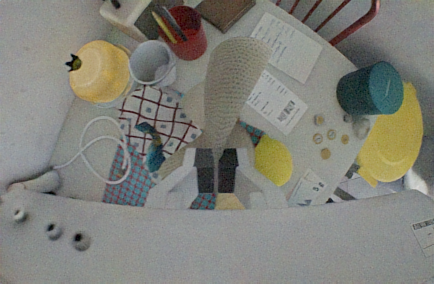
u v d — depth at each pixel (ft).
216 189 0.353
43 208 0.169
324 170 1.305
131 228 0.165
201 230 0.167
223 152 0.320
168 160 0.393
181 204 0.224
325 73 1.232
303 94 1.262
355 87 0.989
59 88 1.200
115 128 1.377
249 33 1.242
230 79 0.307
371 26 1.495
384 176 1.688
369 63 2.051
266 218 0.178
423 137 1.733
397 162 1.633
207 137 0.402
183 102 0.694
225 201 0.959
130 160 1.373
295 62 1.223
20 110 0.925
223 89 0.315
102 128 1.385
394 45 1.439
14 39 0.622
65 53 1.060
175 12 1.003
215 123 0.316
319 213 0.178
